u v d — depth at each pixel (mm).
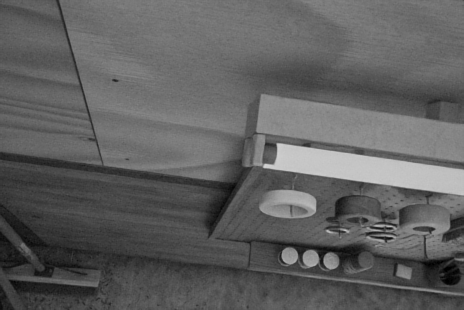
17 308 2349
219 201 1406
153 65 731
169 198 1428
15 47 721
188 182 1246
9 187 1501
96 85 809
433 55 637
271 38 637
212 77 747
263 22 607
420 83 704
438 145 681
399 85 715
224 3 581
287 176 1028
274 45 651
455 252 1453
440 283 1678
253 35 635
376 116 676
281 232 1533
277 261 1698
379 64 669
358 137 671
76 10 622
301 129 664
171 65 726
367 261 1581
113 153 1113
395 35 606
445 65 656
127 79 779
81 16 633
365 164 674
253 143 671
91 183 1361
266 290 2633
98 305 2510
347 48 641
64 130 1011
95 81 796
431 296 2734
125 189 1384
